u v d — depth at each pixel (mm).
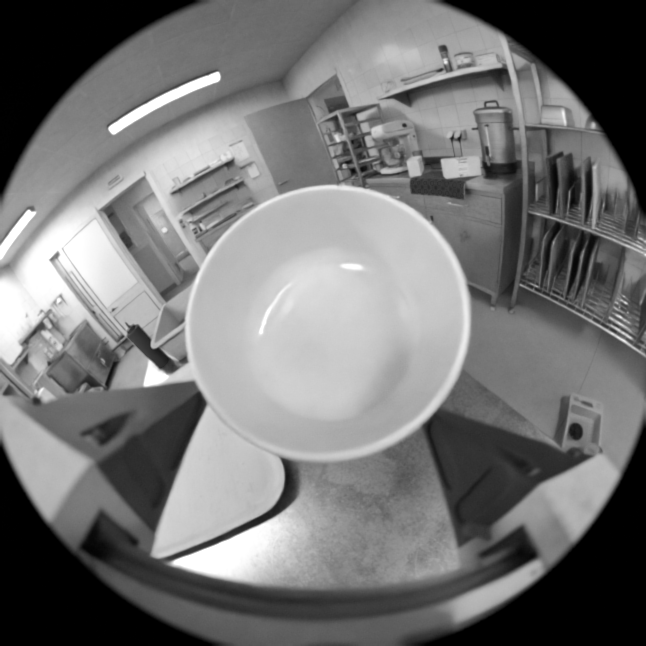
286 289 139
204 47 946
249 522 256
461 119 1136
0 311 1248
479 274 1318
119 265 2584
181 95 1463
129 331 561
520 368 1023
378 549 189
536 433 207
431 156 1603
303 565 194
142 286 2885
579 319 992
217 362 94
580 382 765
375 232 107
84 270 2286
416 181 1300
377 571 167
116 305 2747
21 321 1619
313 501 262
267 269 128
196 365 80
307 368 124
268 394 113
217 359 95
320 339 127
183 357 641
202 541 224
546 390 859
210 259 94
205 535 232
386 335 121
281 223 108
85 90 593
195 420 73
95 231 2193
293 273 138
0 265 1277
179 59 947
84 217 2057
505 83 676
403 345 116
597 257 800
